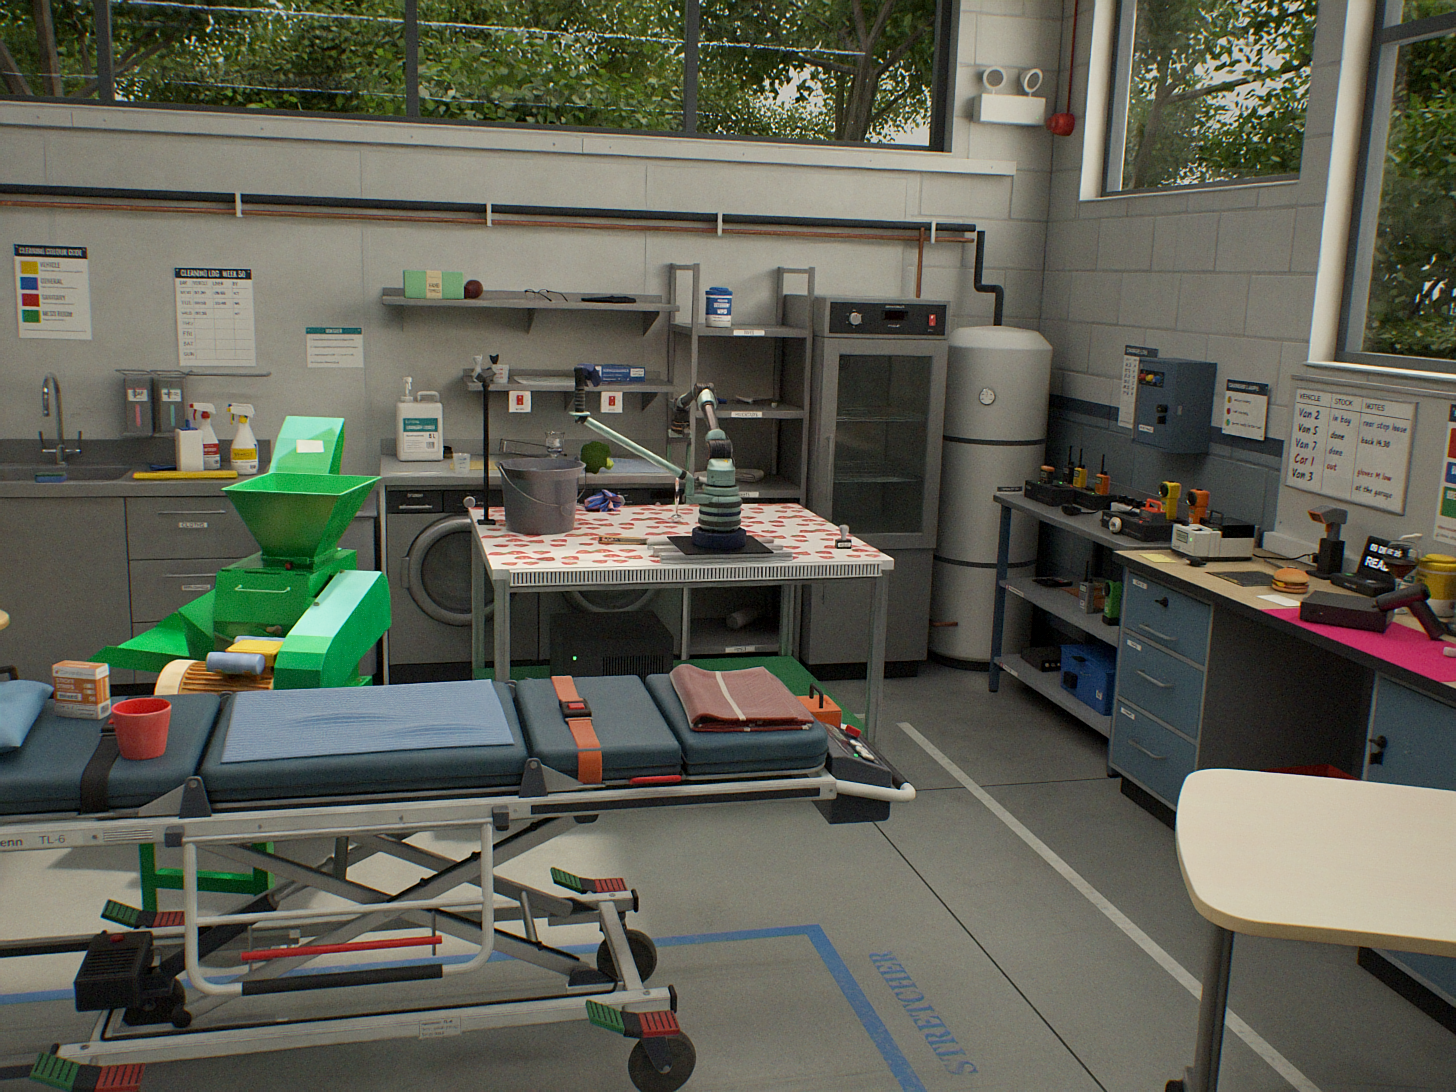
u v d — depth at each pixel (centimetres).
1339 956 365.1
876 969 350.6
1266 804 262.5
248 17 1835.3
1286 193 469.7
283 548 369.3
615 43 3670.4
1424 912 218.8
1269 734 427.2
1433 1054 319.4
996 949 363.1
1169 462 543.3
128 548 520.8
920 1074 305.0
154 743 259.9
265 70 3916.5
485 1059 305.5
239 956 347.1
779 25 1552.4
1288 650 422.7
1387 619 364.0
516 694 312.6
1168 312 542.3
